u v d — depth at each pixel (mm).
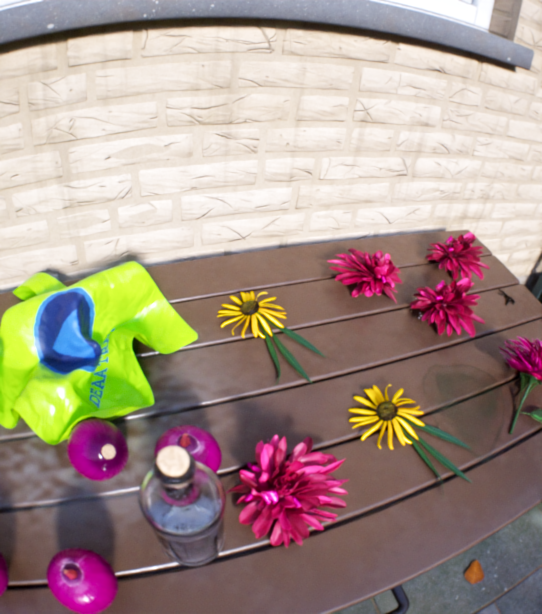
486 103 799
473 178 950
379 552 421
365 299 729
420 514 457
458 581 884
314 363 618
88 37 493
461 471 512
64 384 476
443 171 902
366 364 626
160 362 592
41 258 723
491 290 791
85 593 299
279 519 411
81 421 440
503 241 1168
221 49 581
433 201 961
